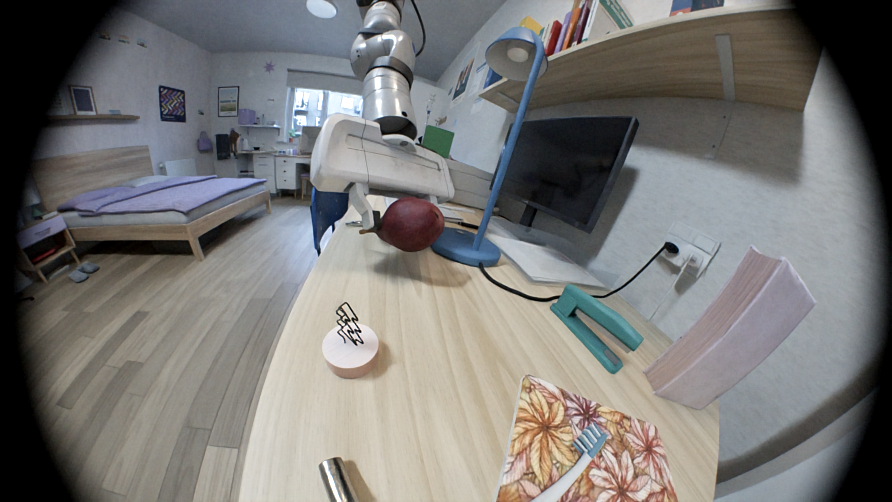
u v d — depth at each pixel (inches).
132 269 19.51
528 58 8.30
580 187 16.52
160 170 37.28
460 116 59.45
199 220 32.29
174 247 31.52
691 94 7.09
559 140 18.08
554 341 7.94
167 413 10.13
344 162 5.83
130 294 15.89
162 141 32.79
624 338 6.61
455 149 62.70
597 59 10.22
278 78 65.55
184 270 29.91
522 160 24.12
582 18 8.62
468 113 53.21
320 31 45.63
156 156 32.48
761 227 5.13
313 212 14.64
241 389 19.48
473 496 2.77
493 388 5.32
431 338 6.43
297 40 48.87
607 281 18.63
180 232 27.89
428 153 9.34
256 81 60.11
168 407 10.73
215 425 13.62
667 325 12.34
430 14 39.29
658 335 11.65
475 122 48.69
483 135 44.56
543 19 19.99
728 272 7.71
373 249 10.71
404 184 8.06
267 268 44.14
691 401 5.30
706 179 8.52
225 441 12.98
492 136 40.64
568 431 4.21
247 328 28.09
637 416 4.97
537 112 26.83
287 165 99.94
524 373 6.06
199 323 23.11
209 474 8.89
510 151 9.27
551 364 6.69
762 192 4.64
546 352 7.21
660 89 9.09
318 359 4.48
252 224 61.95
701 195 9.18
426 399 4.55
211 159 71.28
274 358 3.95
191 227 29.66
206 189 37.97
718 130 6.35
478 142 47.10
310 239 64.79
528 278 13.23
